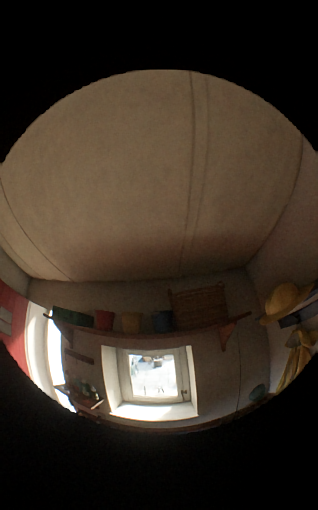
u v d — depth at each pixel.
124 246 0.497
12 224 0.197
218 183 0.293
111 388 0.282
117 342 0.511
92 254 0.518
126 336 0.359
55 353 0.534
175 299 0.524
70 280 0.752
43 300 0.610
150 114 0.120
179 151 0.217
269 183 0.252
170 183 0.296
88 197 0.289
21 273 0.563
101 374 0.324
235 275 0.790
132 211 0.363
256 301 0.615
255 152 0.171
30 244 0.365
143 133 0.167
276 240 0.461
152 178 0.279
